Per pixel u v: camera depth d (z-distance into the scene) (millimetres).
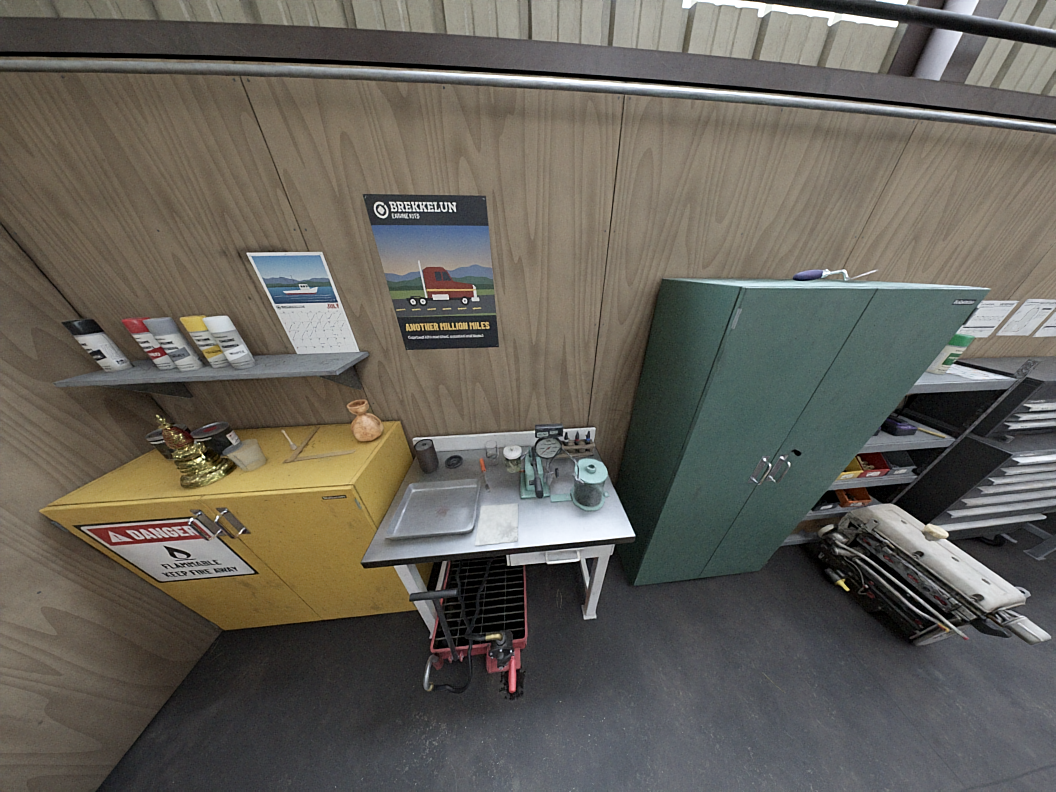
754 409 916
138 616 1084
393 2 789
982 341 1446
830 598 1509
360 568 1190
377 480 1102
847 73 824
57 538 900
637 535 1450
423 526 1014
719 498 1173
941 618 1146
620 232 1004
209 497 896
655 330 1160
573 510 1081
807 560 1708
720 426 943
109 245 873
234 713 1131
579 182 912
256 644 1343
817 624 1400
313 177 839
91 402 988
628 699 1166
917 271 1195
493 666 1190
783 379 860
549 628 1400
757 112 856
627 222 989
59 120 719
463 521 1033
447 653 1201
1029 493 1429
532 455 1129
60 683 889
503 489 1184
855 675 1220
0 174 759
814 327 770
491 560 1531
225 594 1195
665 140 874
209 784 971
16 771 799
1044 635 942
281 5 774
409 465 1418
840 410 960
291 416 1275
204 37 673
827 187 987
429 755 1034
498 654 1043
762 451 1036
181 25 659
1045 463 1297
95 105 712
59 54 737
